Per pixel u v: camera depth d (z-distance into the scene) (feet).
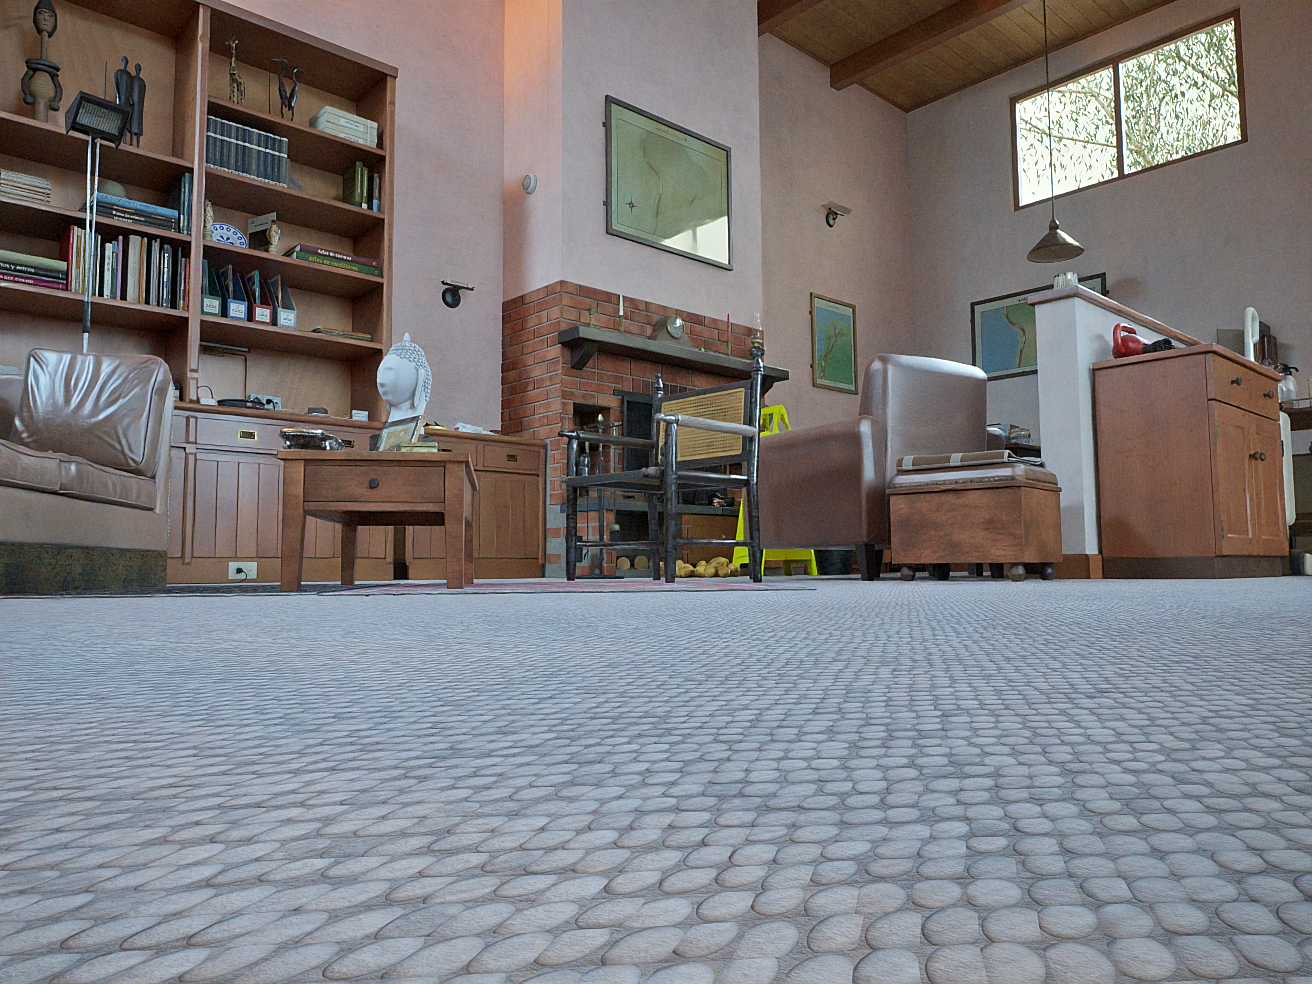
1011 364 26.235
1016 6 22.753
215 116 14.144
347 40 16.581
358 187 15.393
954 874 0.510
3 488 7.175
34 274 12.101
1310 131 21.244
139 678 1.482
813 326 25.130
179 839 0.588
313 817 0.638
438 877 0.512
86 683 1.420
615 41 18.334
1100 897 0.473
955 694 1.223
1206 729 0.950
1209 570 10.048
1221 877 0.502
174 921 0.450
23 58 13.187
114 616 3.572
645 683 1.366
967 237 27.473
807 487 11.885
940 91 28.085
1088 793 0.688
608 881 0.503
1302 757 0.810
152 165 13.352
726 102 20.469
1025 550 9.445
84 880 0.512
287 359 15.457
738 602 4.493
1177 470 10.332
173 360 13.826
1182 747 0.858
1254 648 1.849
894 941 0.420
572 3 17.645
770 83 24.686
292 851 0.561
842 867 0.523
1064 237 21.760
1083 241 24.942
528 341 17.717
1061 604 3.975
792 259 24.836
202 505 13.054
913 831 0.593
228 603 4.922
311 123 15.404
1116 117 24.608
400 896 0.483
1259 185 21.946
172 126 14.475
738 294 20.327
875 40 25.340
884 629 2.491
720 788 0.713
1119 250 24.239
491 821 0.625
